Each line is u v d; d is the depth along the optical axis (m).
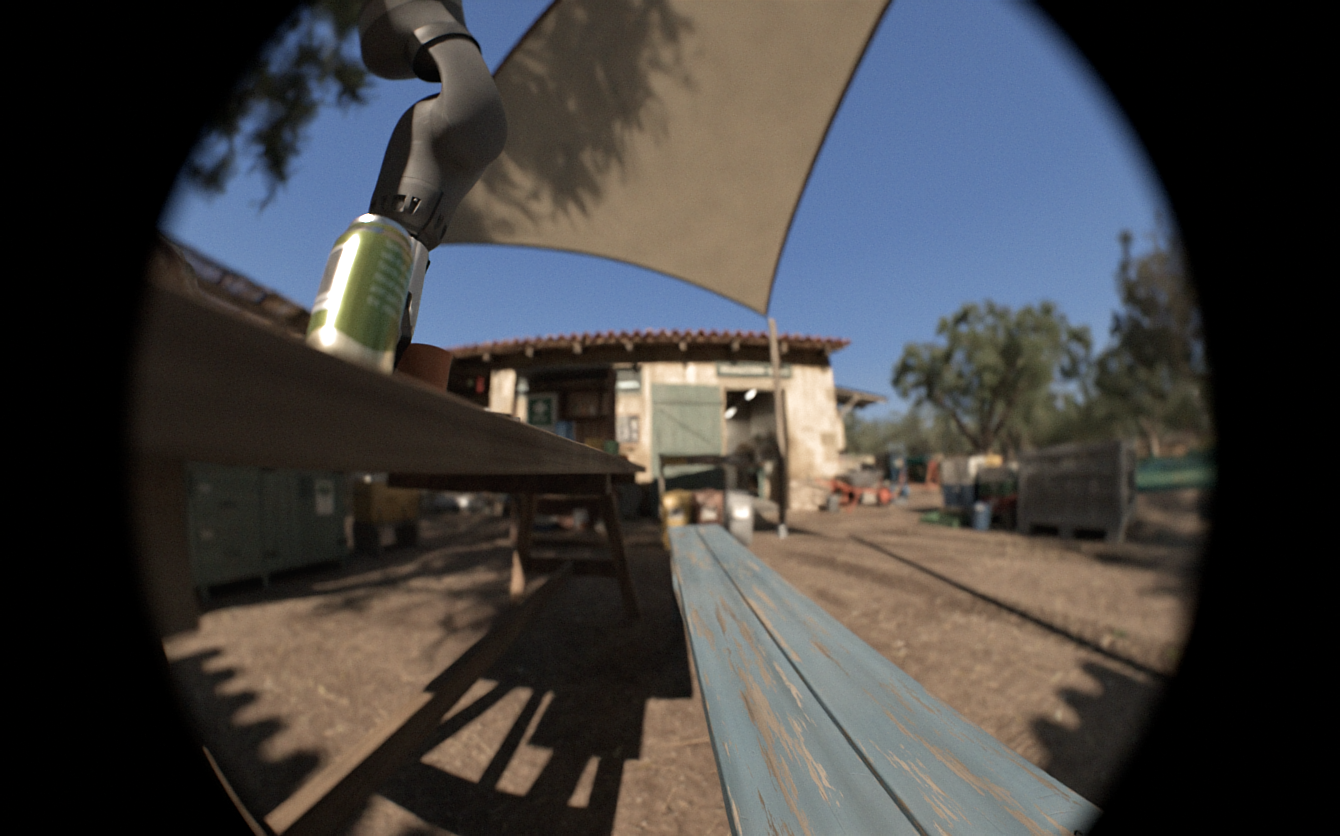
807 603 0.589
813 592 1.720
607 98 1.077
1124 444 0.738
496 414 0.177
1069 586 0.734
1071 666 0.345
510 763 0.531
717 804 0.460
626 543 3.351
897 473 10.838
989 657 0.655
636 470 1.165
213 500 0.485
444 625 1.190
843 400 6.692
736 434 11.273
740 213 1.886
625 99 1.090
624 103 1.112
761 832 0.137
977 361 5.177
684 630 1.393
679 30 0.726
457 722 0.622
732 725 0.275
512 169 1.443
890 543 2.550
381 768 0.229
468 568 2.116
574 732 0.697
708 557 1.020
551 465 0.276
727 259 2.416
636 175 1.592
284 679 0.386
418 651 0.920
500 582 1.910
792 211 1.814
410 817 0.261
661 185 1.674
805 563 2.330
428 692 0.431
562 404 3.430
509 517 4.947
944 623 1.006
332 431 0.062
